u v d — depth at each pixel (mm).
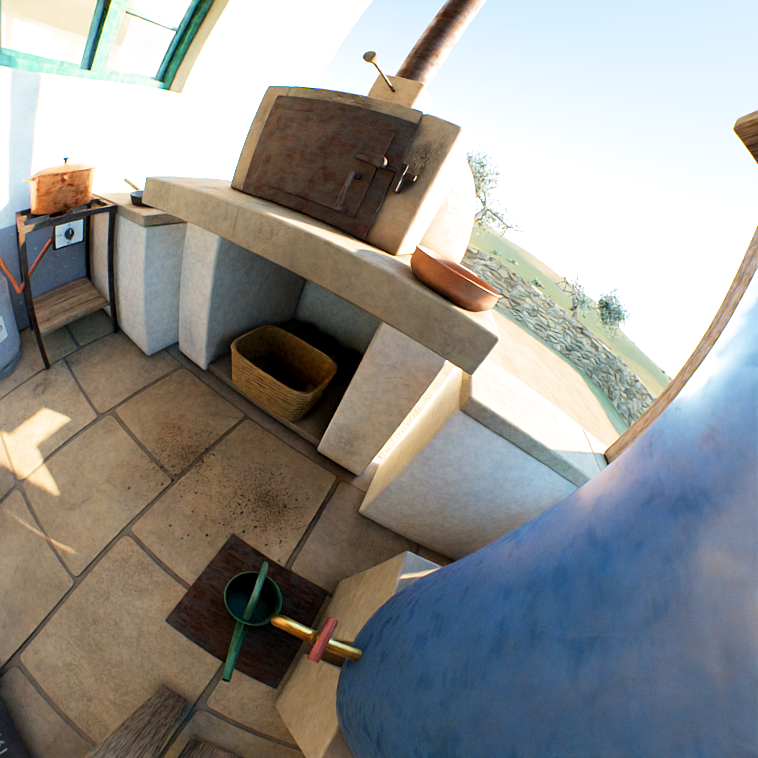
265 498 779
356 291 456
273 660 414
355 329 1499
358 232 532
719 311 292
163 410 819
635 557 72
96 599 289
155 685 207
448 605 192
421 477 685
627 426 4576
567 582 105
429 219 615
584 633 65
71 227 458
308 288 1474
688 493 61
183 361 1035
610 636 50
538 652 78
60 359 671
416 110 367
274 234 452
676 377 444
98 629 230
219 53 561
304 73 1115
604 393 5841
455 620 163
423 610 218
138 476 614
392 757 68
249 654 403
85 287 799
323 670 321
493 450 568
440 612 192
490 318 493
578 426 705
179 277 891
